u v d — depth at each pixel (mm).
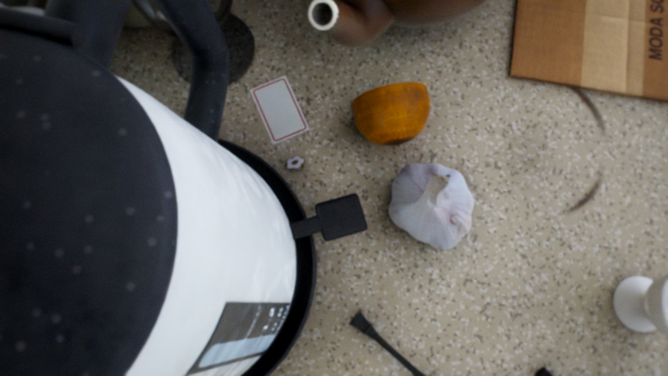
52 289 124
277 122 377
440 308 351
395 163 372
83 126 134
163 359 147
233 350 216
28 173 129
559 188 370
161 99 380
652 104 385
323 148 374
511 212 366
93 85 139
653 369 344
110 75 142
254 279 213
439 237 328
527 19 393
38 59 140
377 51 391
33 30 144
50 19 145
